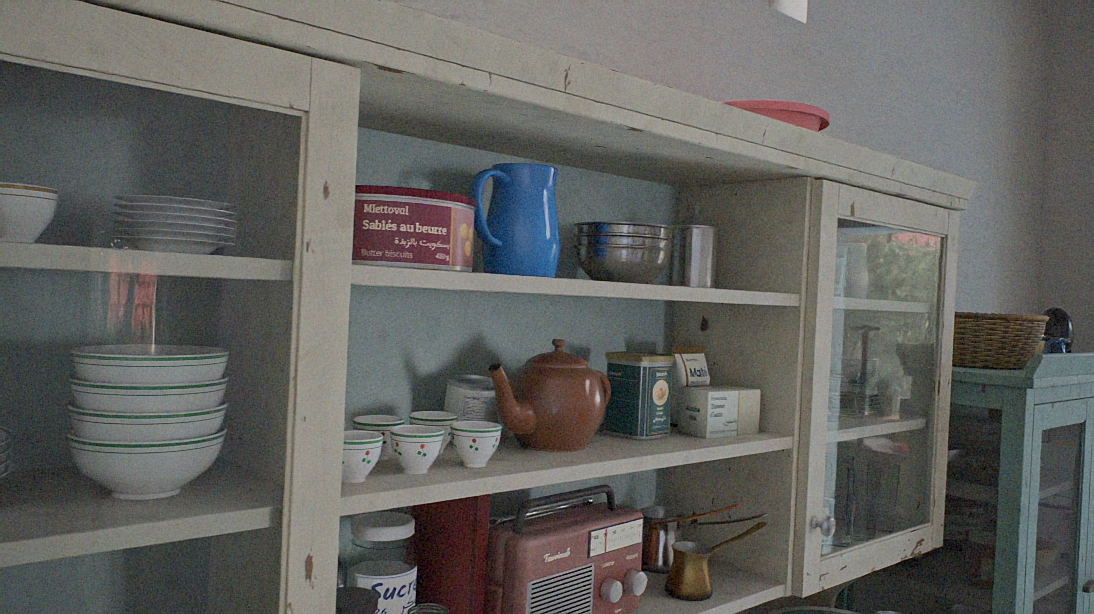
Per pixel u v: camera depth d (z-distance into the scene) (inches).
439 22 32.82
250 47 28.80
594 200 55.66
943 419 66.11
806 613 65.57
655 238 47.60
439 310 47.85
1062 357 67.54
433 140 47.01
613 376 50.55
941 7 91.10
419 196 35.13
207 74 27.88
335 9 30.15
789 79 72.48
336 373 31.38
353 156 31.51
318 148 30.57
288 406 30.37
